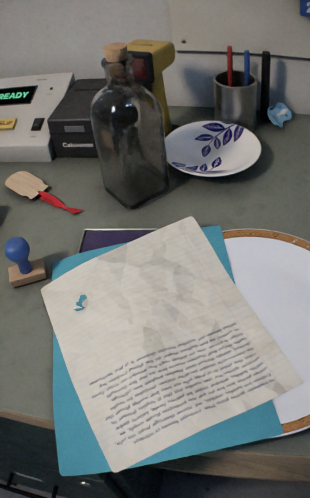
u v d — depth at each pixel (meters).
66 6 0.702
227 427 0.395
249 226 0.595
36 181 0.690
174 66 0.766
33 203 0.669
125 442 0.404
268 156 0.695
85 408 0.434
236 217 0.608
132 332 0.474
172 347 0.463
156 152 0.591
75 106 0.705
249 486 1.160
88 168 0.713
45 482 0.861
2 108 0.765
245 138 0.693
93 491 0.808
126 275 0.528
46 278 0.564
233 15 0.655
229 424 0.397
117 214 0.633
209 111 0.801
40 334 0.510
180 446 0.388
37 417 0.440
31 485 0.965
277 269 0.529
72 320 0.507
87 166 0.717
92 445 0.411
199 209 0.625
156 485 1.106
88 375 0.455
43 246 0.605
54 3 0.699
